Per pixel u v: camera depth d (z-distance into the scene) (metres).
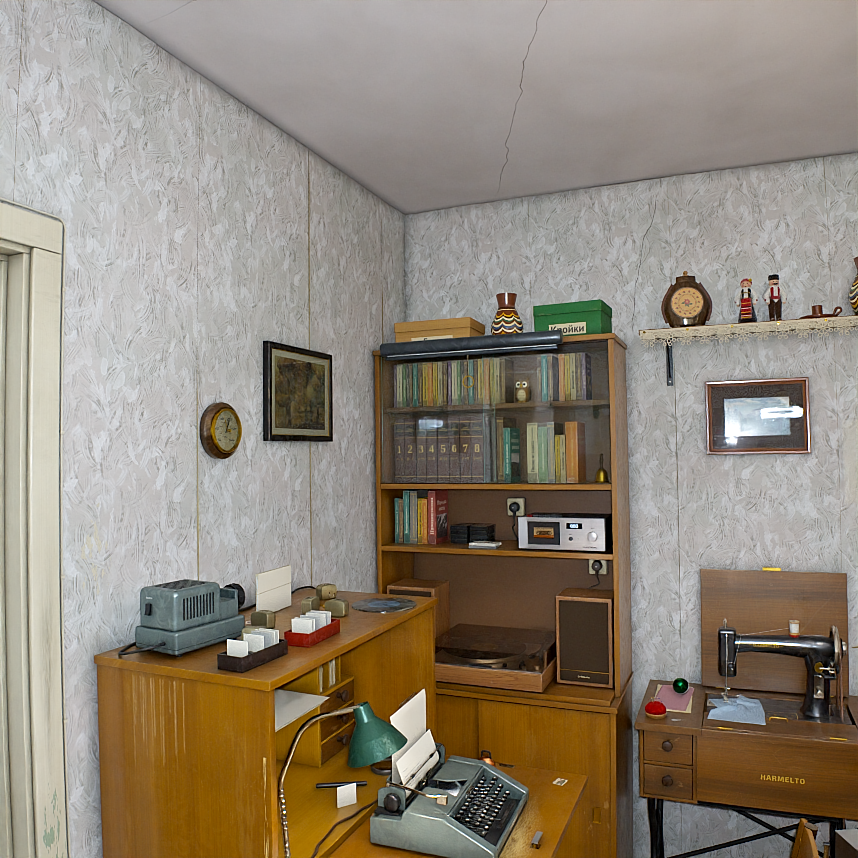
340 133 2.234
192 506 1.789
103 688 1.473
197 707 1.376
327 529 2.385
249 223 2.038
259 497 2.048
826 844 2.176
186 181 1.798
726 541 2.507
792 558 2.423
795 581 2.389
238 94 1.967
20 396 1.353
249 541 1.998
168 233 1.736
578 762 2.284
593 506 2.679
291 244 2.235
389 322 2.869
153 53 1.692
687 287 2.490
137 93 1.644
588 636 2.392
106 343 1.550
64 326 1.449
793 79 1.898
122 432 1.586
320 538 2.343
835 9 1.574
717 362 2.538
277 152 2.174
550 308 2.546
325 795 1.767
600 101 2.040
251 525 2.009
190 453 1.789
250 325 2.032
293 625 1.575
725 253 2.538
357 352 2.615
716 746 2.077
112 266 1.570
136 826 1.430
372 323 2.731
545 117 2.142
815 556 2.395
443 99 2.023
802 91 1.963
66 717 1.417
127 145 1.615
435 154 2.409
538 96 2.011
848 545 2.357
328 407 2.385
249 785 1.325
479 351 2.516
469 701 2.449
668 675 2.566
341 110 2.081
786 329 2.316
